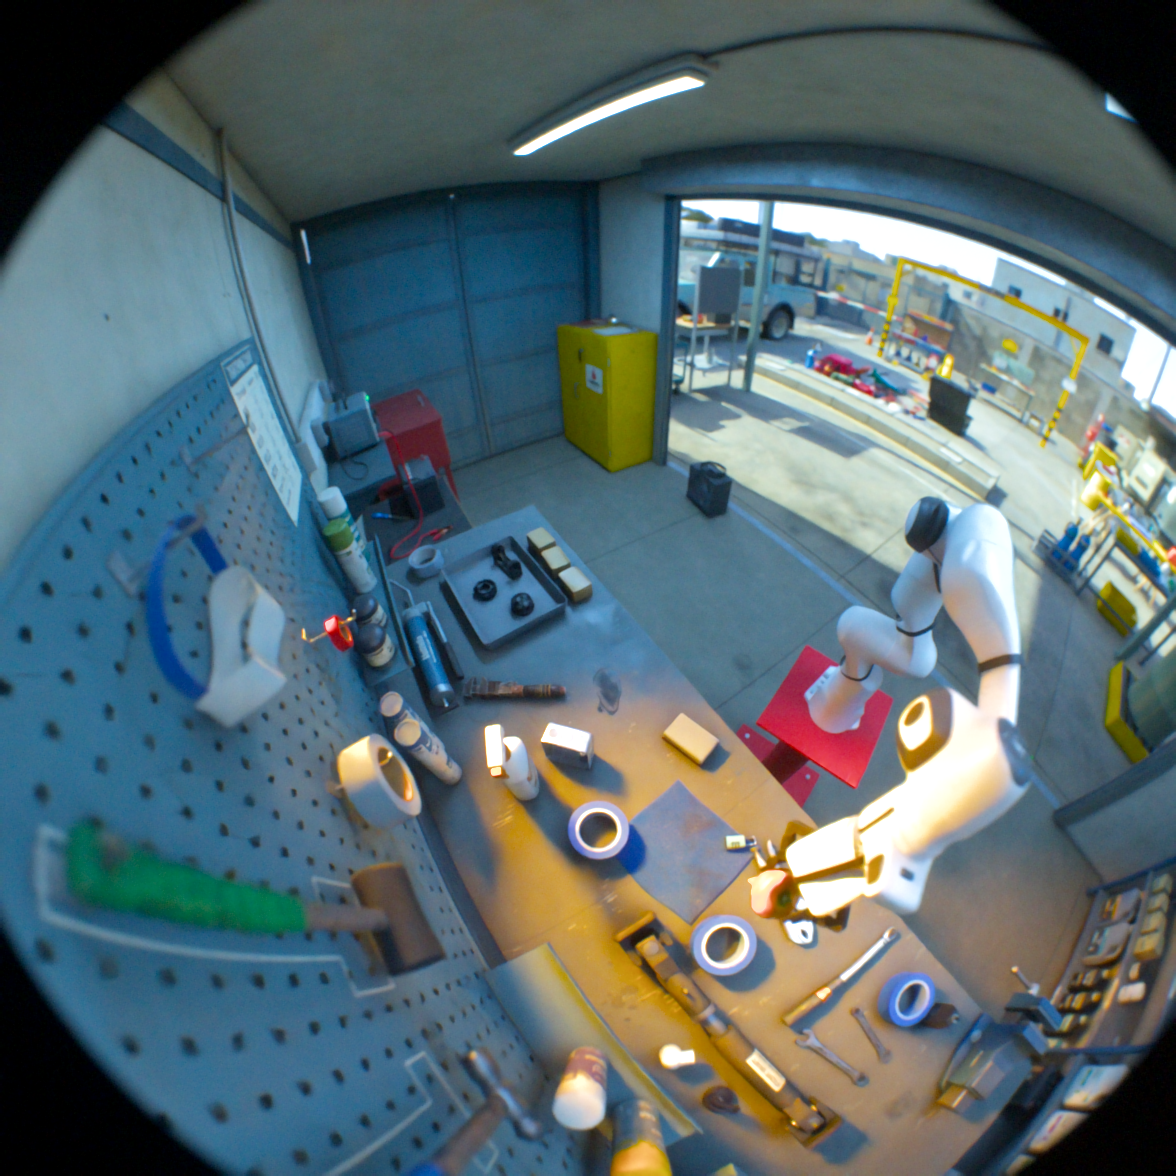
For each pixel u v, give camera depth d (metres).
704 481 2.987
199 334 0.354
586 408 3.126
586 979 0.541
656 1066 0.412
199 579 0.273
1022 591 2.411
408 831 0.548
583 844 0.692
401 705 0.682
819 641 2.148
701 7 0.200
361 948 0.238
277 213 0.971
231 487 0.399
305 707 0.426
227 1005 0.076
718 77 0.495
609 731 0.903
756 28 0.240
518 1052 0.307
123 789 0.100
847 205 1.116
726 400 4.530
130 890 0.054
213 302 0.401
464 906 0.574
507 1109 0.142
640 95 0.579
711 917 0.615
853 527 2.870
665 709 0.940
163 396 0.238
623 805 0.787
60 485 0.101
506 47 0.335
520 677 0.998
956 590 0.415
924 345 6.546
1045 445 5.313
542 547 1.260
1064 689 1.760
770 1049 0.415
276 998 0.113
